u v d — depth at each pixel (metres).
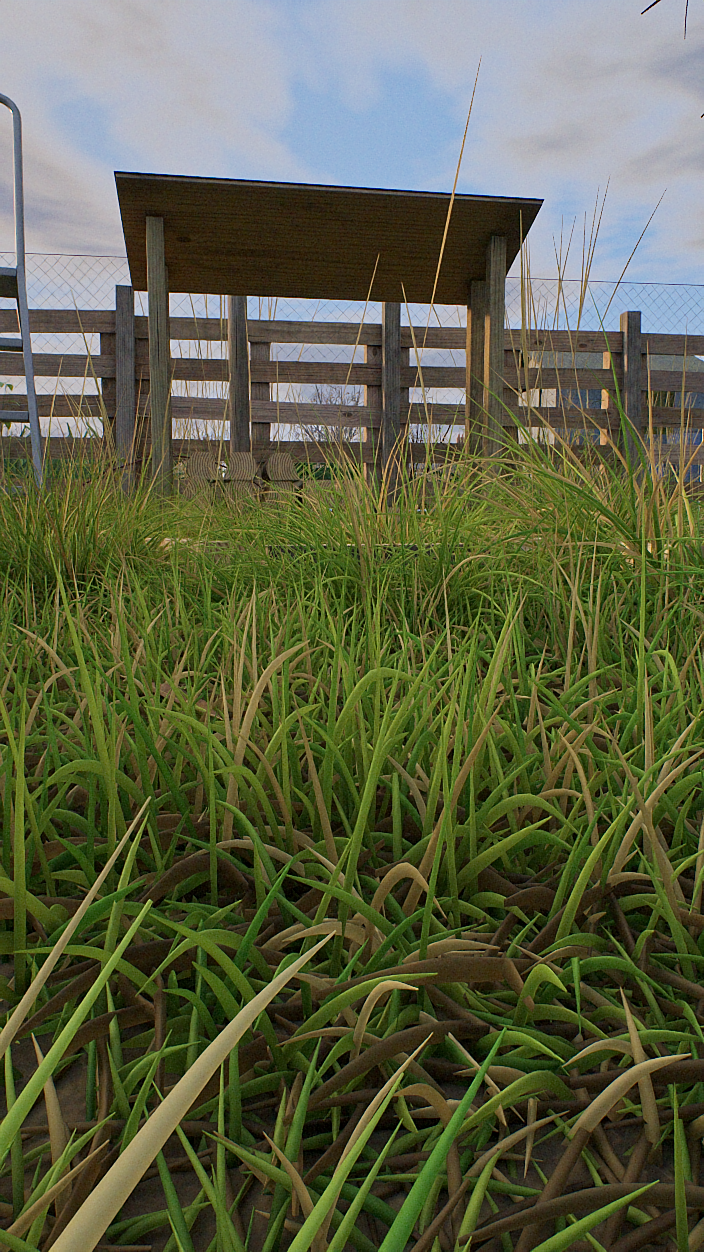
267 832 0.257
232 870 0.228
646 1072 0.151
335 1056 0.154
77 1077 0.169
